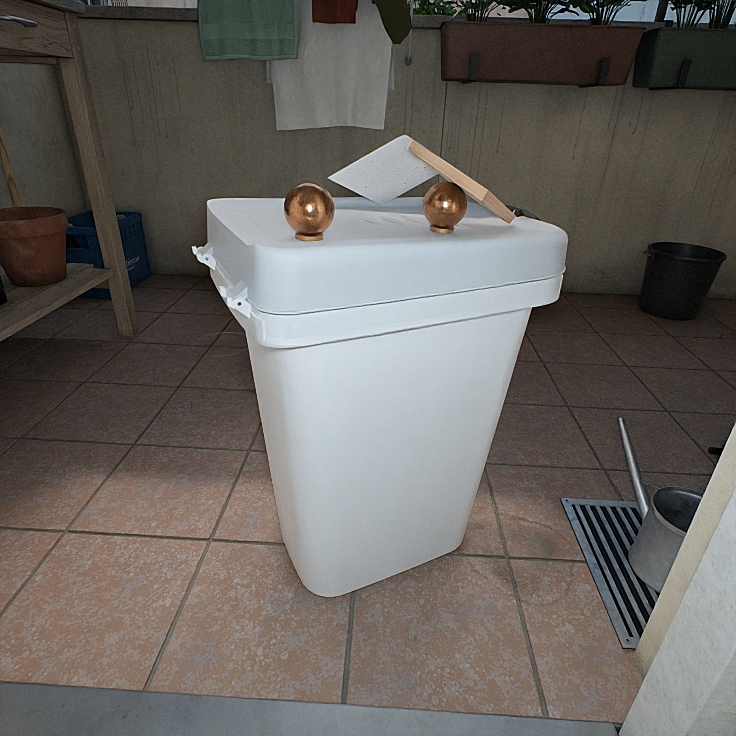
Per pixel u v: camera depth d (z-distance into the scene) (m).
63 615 0.713
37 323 1.627
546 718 0.607
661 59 1.523
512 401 1.280
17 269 1.259
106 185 1.369
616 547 0.852
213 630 0.700
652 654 0.637
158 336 1.566
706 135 1.786
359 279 0.474
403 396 0.605
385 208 0.714
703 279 1.738
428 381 0.611
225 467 1.013
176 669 0.650
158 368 1.380
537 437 1.141
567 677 0.657
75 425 1.127
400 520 0.726
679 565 0.590
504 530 0.884
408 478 0.686
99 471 0.991
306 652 0.676
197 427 1.135
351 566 0.729
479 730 0.593
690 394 1.342
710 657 0.440
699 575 0.460
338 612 0.731
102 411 1.181
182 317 1.710
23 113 1.646
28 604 0.727
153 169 1.927
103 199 1.365
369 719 0.600
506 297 0.568
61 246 1.305
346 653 0.679
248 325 0.504
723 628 0.426
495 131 1.812
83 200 1.988
